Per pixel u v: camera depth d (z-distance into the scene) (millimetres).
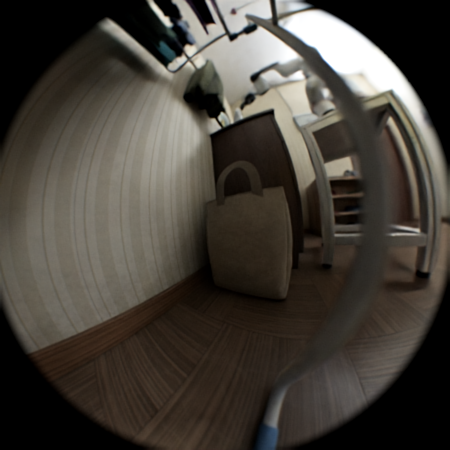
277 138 307
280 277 179
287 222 185
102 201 108
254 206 203
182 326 145
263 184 366
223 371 62
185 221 299
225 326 147
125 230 146
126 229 148
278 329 117
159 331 123
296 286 222
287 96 721
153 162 199
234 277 231
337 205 695
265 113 302
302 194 923
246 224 207
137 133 146
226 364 72
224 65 501
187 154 312
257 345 97
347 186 599
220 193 253
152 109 160
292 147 896
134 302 133
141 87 105
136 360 54
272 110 279
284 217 183
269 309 173
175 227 263
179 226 276
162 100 179
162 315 168
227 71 592
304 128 236
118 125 102
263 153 349
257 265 197
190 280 273
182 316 174
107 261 109
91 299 68
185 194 304
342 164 598
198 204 362
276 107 861
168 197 246
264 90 345
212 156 484
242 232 210
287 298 190
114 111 82
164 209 234
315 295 162
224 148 440
